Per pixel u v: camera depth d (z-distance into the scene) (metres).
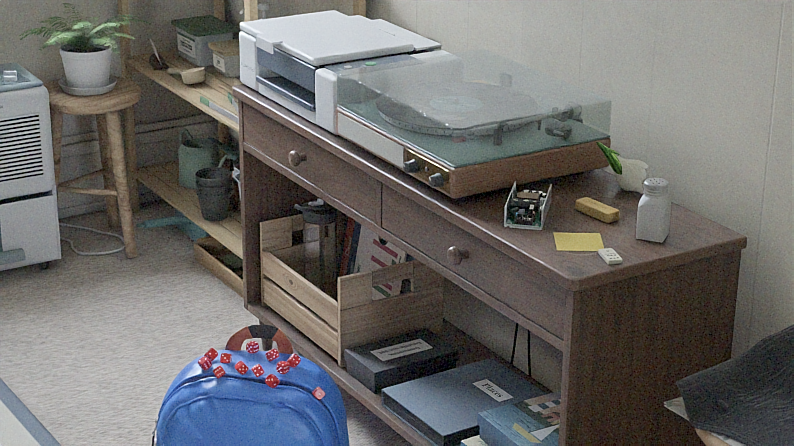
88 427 3.185
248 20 3.457
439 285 3.253
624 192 2.724
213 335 3.595
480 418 2.778
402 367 3.092
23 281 3.873
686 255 2.475
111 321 3.661
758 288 2.665
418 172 2.714
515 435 2.709
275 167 3.225
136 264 3.981
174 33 4.291
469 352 3.259
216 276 3.906
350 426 3.200
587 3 2.927
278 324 3.378
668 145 2.800
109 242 4.117
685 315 2.536
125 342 3.556
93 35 3.890
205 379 2.453
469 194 2.650
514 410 2.794
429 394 3.006
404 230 2.809
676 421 2.608
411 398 2.990
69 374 3.405
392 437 3.159
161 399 3.301
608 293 2.428
